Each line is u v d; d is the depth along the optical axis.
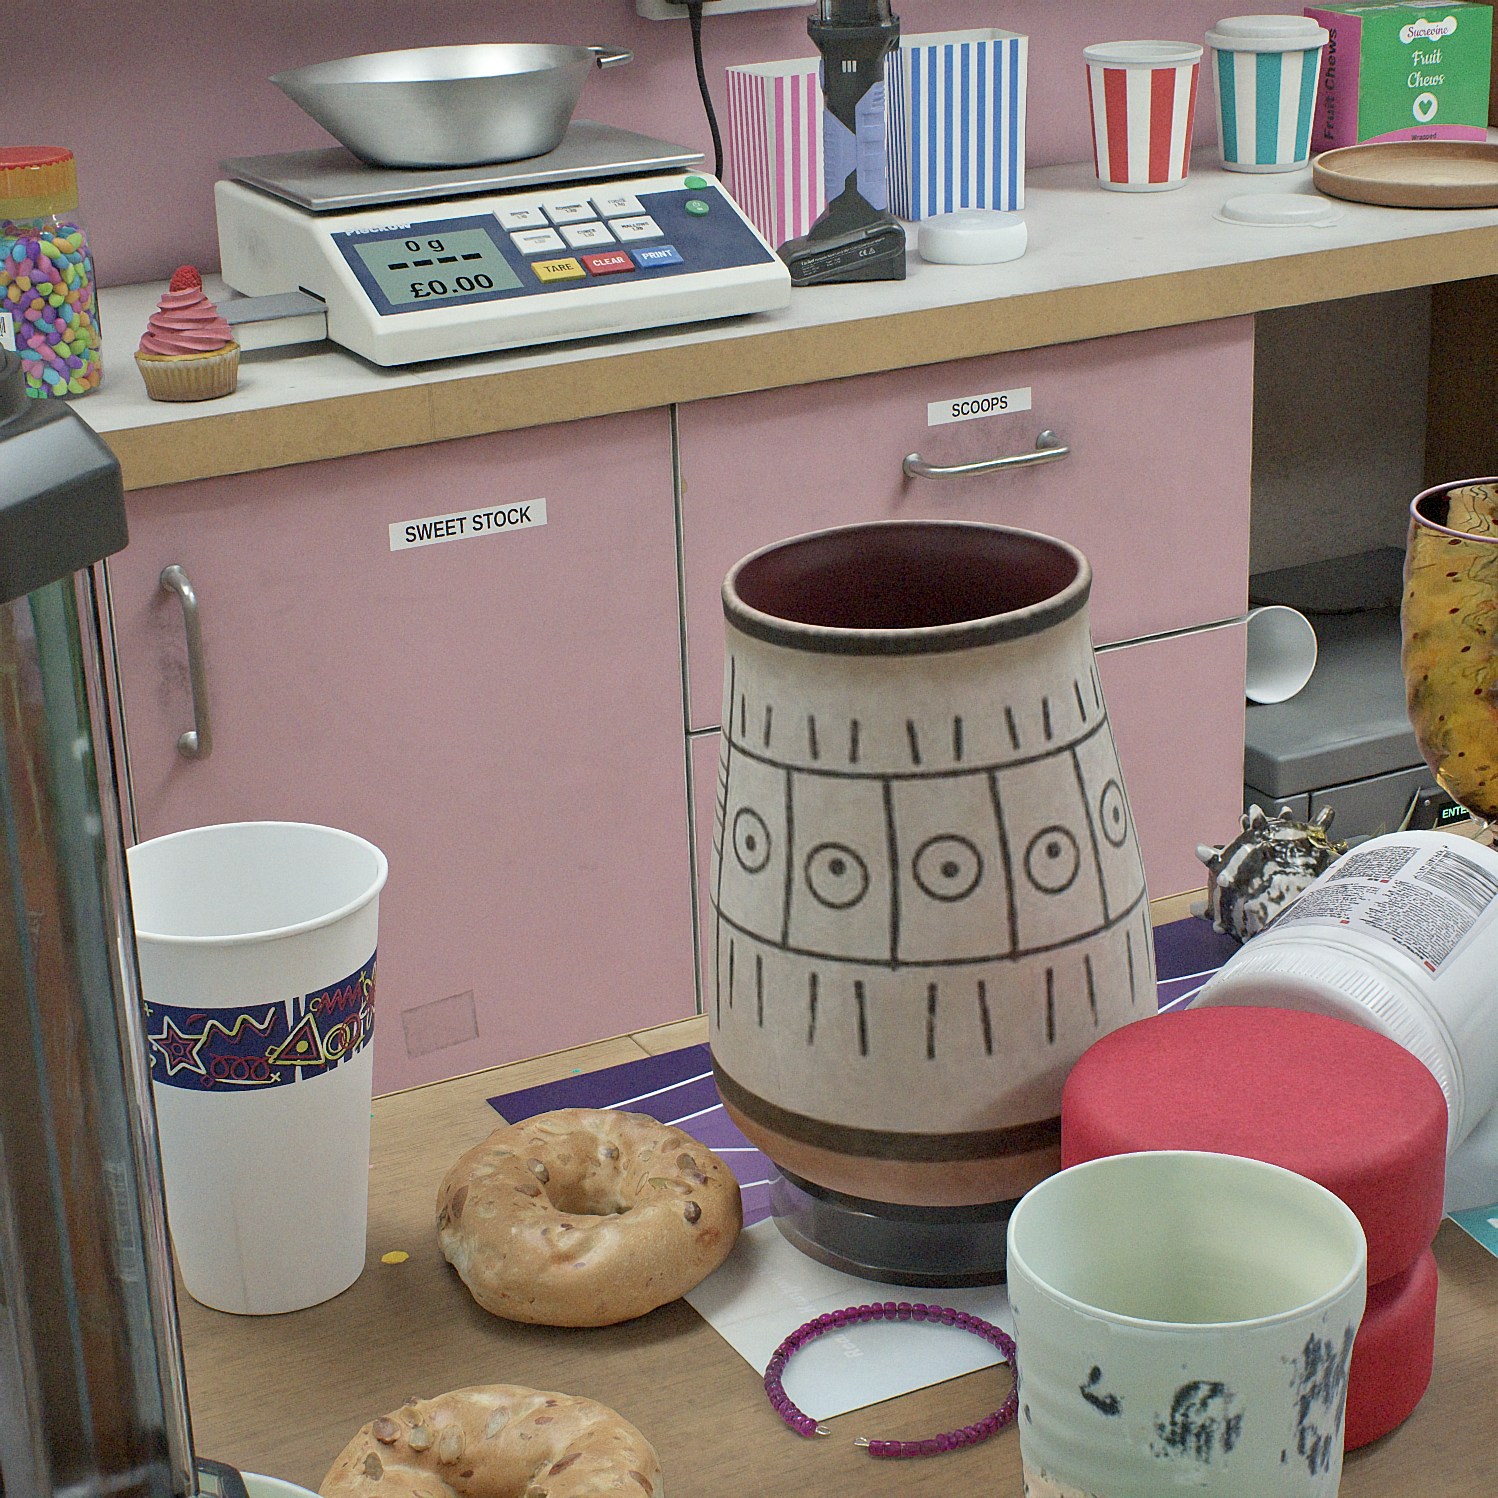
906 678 0.770
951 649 0.767
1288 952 0.838
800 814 0.790
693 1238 0.819
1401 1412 0.754
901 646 0.766
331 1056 0.805
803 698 0.781
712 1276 0.841
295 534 1.930
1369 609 2.693
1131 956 0.816
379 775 2.008
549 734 2.059
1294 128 2.510
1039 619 0.776
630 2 2.364
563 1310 0.809
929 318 2.085
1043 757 0.786
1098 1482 0.645
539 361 1.972
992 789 0.780
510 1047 2.119
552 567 2.022
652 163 2.106
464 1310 0.829
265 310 1.991
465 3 2.302
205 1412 0.786
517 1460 0.725
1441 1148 0.741
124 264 2.240
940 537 0.852
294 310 1.987
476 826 2.054
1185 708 2.309
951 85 2.346
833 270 2.157
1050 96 2.567
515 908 2.087
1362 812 2.435
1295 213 2.313
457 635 2.004
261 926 0.855
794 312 2.084
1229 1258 0.691
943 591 0.856
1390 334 2.826
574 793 2.082
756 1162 0.902
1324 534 2.861
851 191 2.148
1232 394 2.241
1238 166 2.529
